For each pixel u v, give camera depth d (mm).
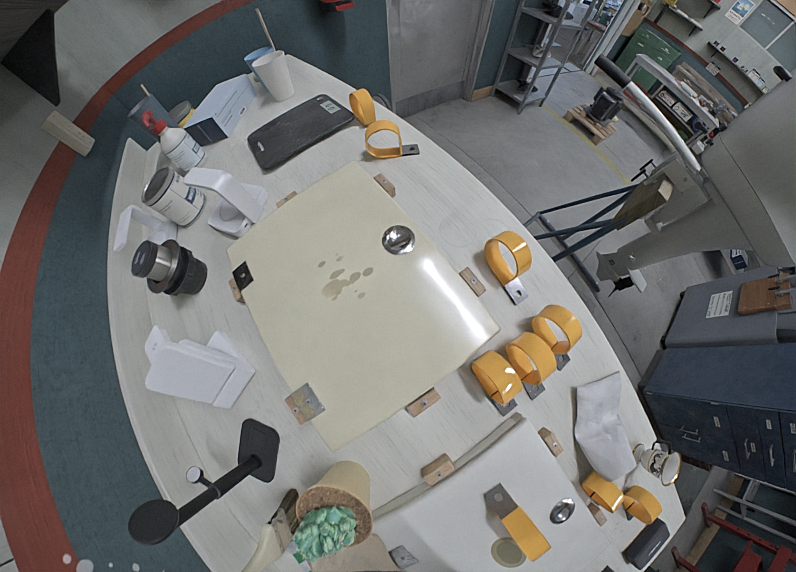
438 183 312
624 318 1070
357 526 147
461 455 226
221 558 137
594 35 2721
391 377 224
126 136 359
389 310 241
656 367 906
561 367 237
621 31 1070
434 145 333
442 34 919
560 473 184
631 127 1559
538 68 1053
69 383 111
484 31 928
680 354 781
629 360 1004
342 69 849
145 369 227
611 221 521
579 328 195
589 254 1185
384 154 327
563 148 1417
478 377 244
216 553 138
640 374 973
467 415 237
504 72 1380
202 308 284
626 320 1066
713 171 212
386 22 694
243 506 210
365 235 263
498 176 1341
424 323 236
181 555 109
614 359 238
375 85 1043
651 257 541
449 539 173
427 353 229
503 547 164
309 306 246
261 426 233
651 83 1437
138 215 262
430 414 240
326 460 230
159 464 164
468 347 228
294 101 397
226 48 465
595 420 218
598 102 1186
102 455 109
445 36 940
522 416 217
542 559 151
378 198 275
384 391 221
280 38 553
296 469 227
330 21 586
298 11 484
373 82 1017
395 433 236
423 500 189
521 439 200
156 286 218
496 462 196
